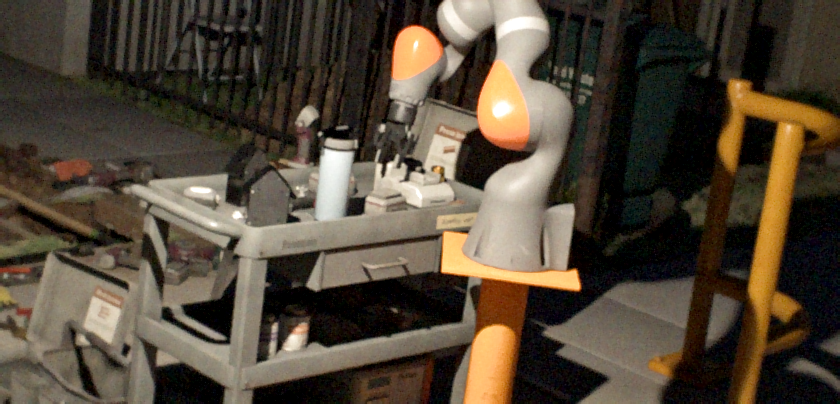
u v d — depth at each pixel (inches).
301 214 158.44
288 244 147.83
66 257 195.13
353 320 169.17
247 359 148.36
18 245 236.15
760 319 190.53
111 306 189.72
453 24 159.53
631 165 284.48
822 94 462.81
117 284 189.64
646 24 284.02
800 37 465.53
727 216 216.74
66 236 266.96
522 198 148.96
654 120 284.09
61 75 371.86
